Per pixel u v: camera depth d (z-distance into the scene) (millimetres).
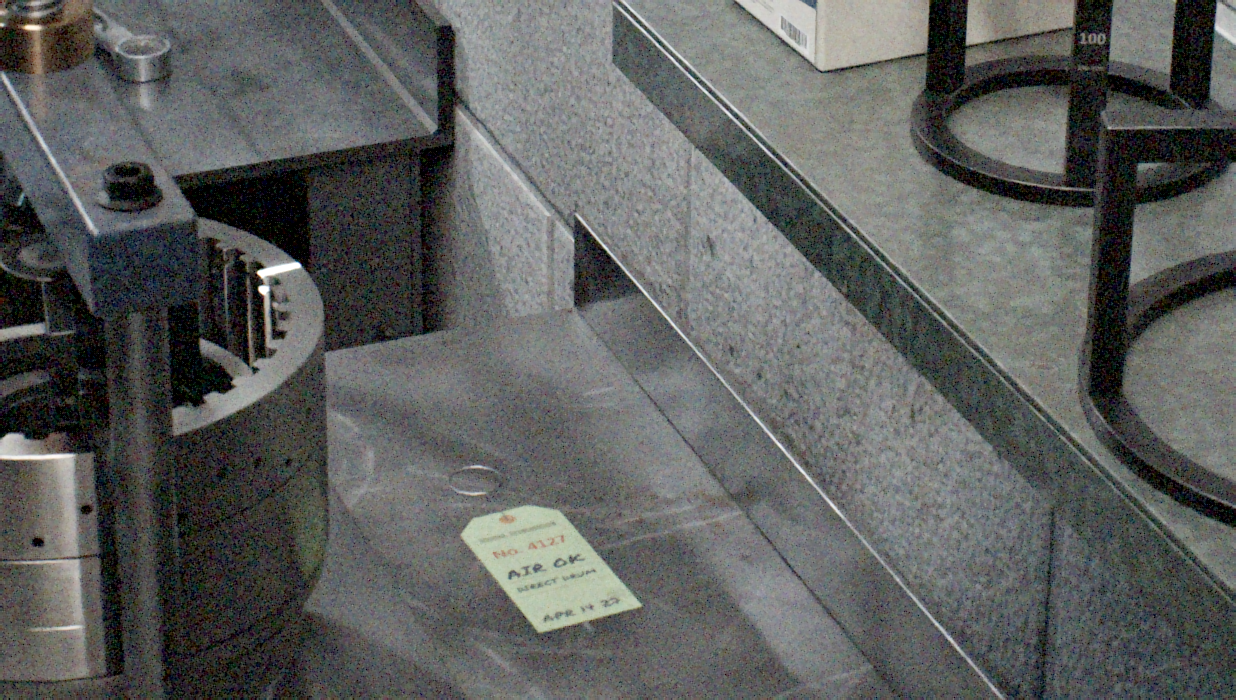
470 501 1764
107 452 1429
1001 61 1234
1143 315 1059
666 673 1624
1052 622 1496
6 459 1421
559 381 1883
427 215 2270
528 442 1821
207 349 1610
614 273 1893
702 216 1807
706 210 1801
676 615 1670
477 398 1864
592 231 1920
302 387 1504
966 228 1124
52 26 1453
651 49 1275
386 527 1739
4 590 1446
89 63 1469
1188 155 980
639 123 1875
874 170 1164
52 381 1460
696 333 1840
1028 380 1030
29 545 1438
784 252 1711
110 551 1447
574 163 1983
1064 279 1092
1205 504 958
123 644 1423
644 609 1674
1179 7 1199
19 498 1429
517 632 1653
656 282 1885
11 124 1442
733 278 1779
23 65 1456
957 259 1103
